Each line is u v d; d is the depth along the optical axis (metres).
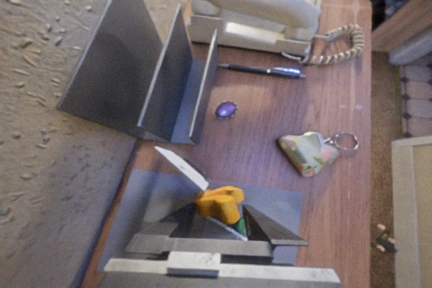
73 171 0.144
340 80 0.233
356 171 0.200
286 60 0.243
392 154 0.988
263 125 0.218
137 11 0.154
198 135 0.194
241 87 0.233
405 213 0.853
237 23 0.225
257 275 0.062
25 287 0.127
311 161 0.183
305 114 0.221
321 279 0.060
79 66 0.107
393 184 0.943
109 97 0.139
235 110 0.224
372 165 0.976
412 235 0.804
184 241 0.071
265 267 0.064
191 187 0.199
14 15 0.086
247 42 0.231
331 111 0.221
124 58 0.148
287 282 0.059
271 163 0.205
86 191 0.165
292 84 0.233
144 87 0.192
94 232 0.193
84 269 0.191
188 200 0.195
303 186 0.197
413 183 0.852
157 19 0.217
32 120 0.105
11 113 0.094
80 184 0.155
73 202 0.152
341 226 0.185
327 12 0.265
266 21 0.232
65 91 0.102
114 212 0.194
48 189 0.126
